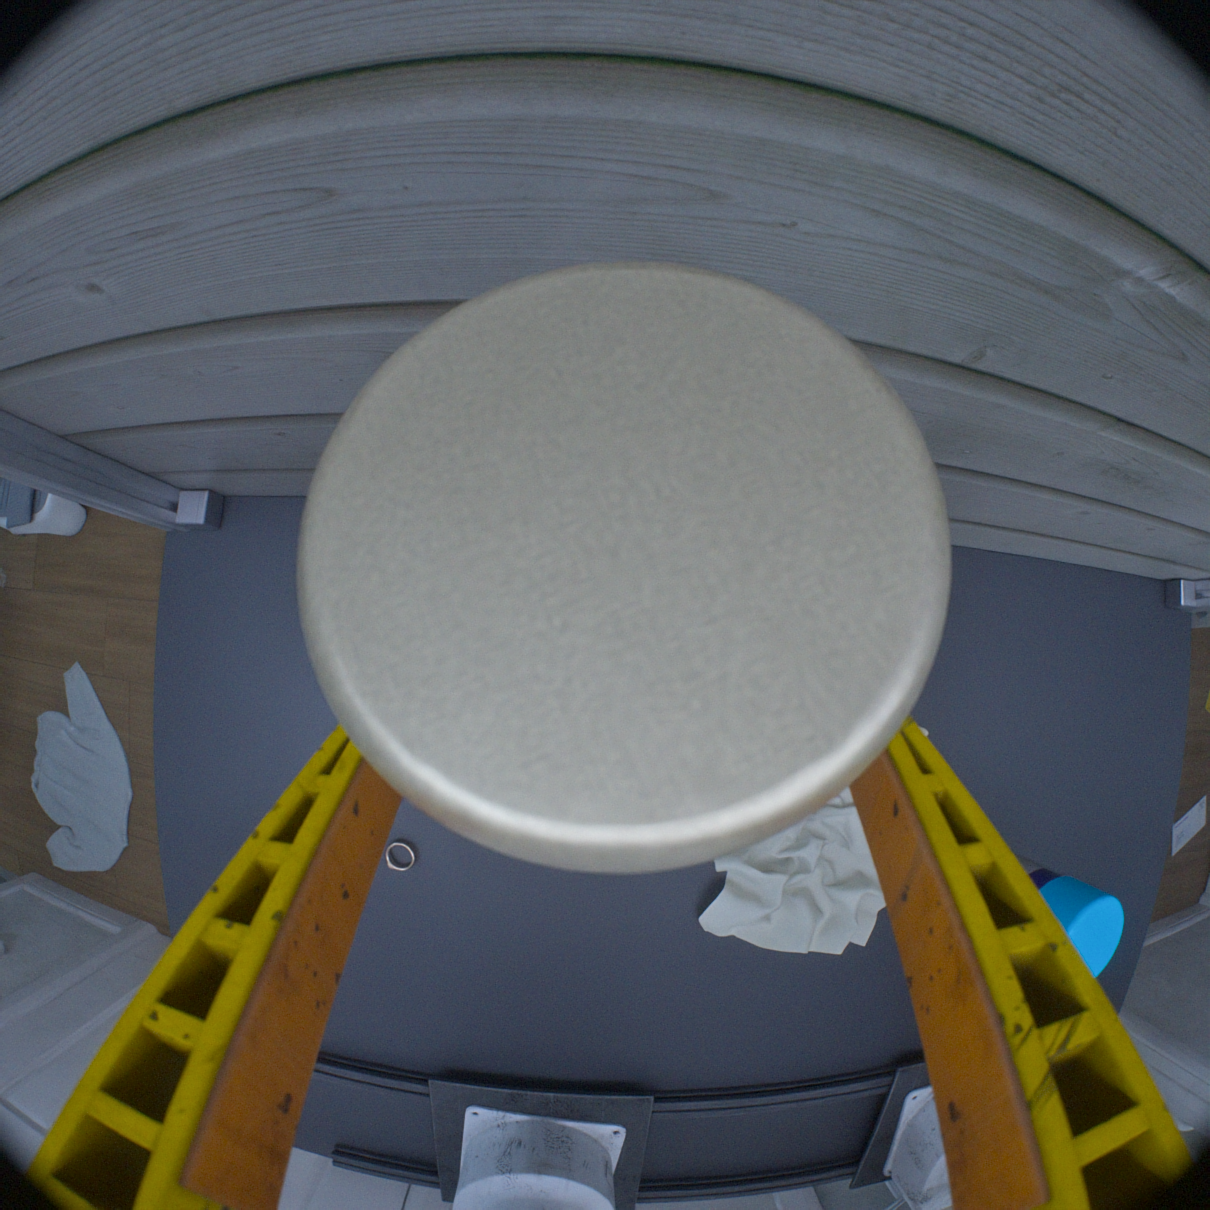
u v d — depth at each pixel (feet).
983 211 0.329
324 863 0.200
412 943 1.373
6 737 3.762
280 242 0.430
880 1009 1.394
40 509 3.456
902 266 0.428
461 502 0.177
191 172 0.310
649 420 0.180
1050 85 0.187
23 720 3.785
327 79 0.253
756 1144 1.353
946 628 1.465
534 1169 1.039
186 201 0.343
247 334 0.597
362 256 0.470
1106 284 0.353
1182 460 0.634
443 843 1.394
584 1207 1.006
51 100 0.171
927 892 0.184
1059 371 0.525
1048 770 1.451
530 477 0.178
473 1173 1.049
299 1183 1.719
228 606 1.411
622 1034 1.373
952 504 1.115
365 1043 1.345
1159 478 0.728
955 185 0.312
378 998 1.358
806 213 0.387
